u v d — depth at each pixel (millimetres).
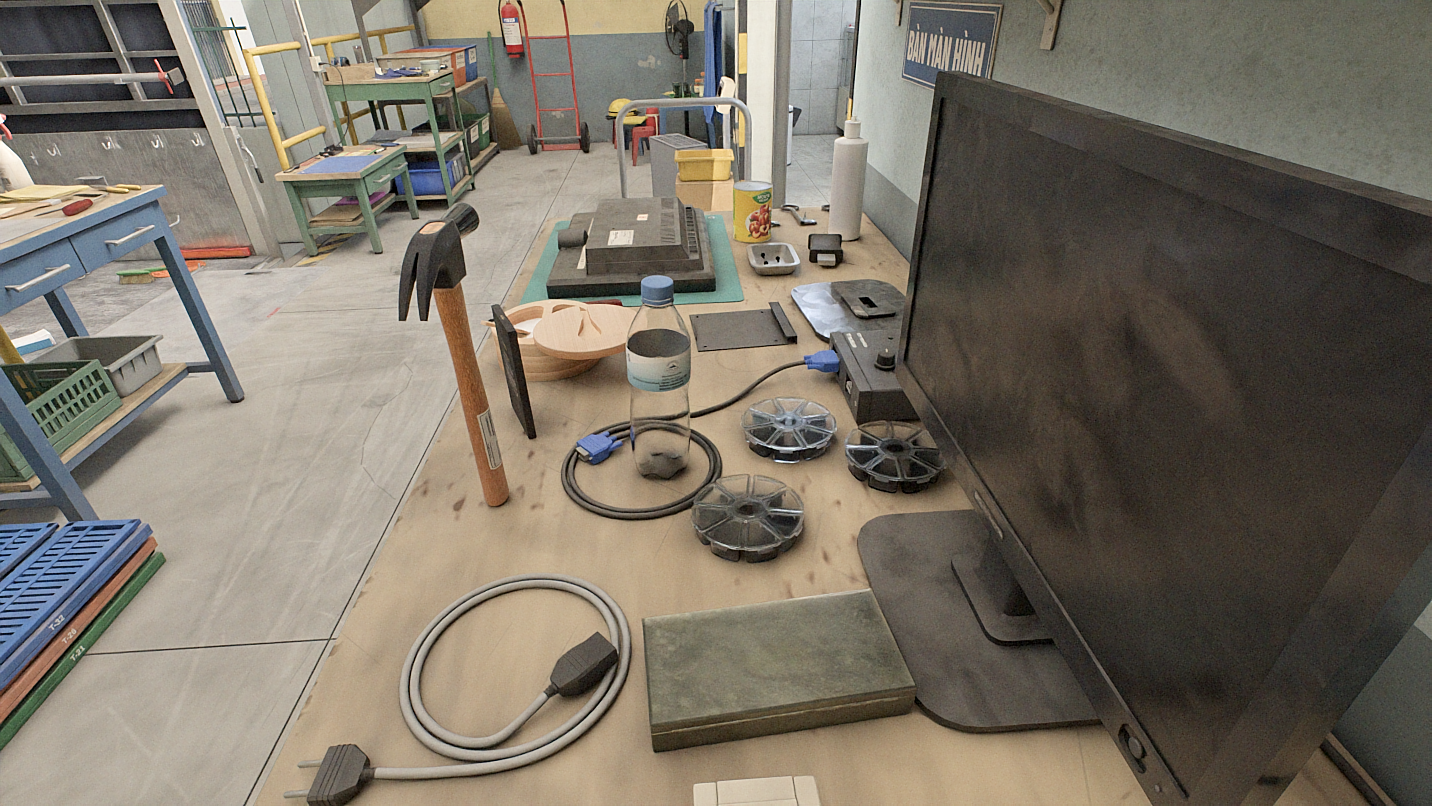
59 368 1984
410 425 2253
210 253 3727
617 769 432
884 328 952
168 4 3148
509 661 504
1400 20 384
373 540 1781
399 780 430
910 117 1171
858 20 1445
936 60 1036
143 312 3116
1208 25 519
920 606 527
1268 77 470
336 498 1934
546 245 1322
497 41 5885
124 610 1596
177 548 1773
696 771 430
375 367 2611
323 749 448
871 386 746
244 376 2574
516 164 5636
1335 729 445
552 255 1271
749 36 3769
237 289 3336
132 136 3430
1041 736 445
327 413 2331
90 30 3222
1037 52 760
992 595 522
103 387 2026
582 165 5546
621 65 6041
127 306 3195
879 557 573
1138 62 598
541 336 829
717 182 3425
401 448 2140
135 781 1245
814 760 434
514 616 540
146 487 1999
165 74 3247
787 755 438
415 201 4290
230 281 3433
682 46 5745
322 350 2748
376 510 1885
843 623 490
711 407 791
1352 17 410
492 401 826
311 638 1513
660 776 428
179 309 3136
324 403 2389
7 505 1726
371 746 449
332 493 1954
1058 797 411
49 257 1692
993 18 850
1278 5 459
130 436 2236
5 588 1483
